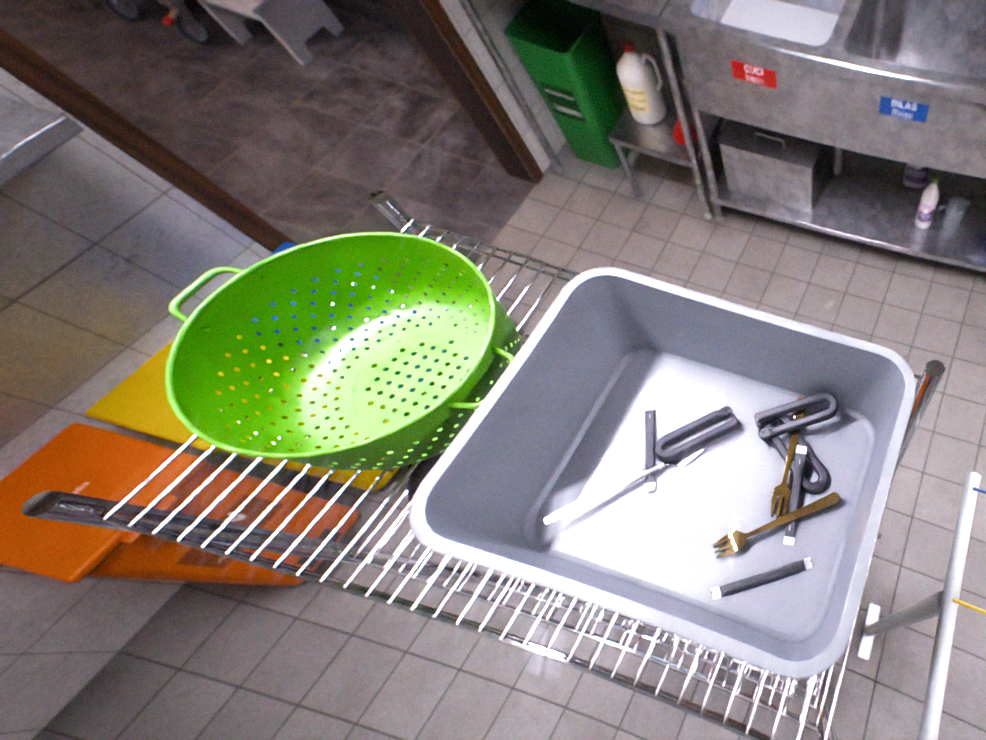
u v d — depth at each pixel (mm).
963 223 2515
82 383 1677
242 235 1867
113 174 1619
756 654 401
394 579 2014
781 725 1785
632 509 578
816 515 571
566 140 2994
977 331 2446
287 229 2707
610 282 570
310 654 1923
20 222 1519
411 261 639
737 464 598
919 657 1863
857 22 1971
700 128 2299
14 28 3206
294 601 1995
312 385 632
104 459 1594
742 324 553
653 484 585
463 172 2886
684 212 2788
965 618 1915
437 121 3035
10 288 1534
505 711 1827
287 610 1984
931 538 2035
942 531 2046
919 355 2395
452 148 2956
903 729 1778
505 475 532
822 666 397
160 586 1979
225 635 1959
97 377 1696
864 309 2512
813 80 1929
